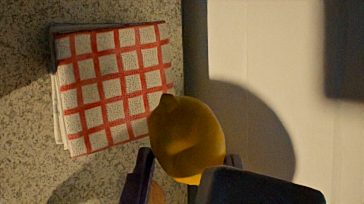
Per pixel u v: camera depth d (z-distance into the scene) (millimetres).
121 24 484
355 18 373
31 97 465
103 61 470
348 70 387
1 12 433
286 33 445
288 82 452
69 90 444
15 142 462
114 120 489
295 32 434
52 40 445
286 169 474
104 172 537
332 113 408
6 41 441
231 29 521
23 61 454
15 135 461
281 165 480
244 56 510
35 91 467
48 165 489
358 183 395
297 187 74
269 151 494
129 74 494
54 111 474
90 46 456
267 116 488
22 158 469
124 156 552
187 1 595
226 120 557
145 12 540
